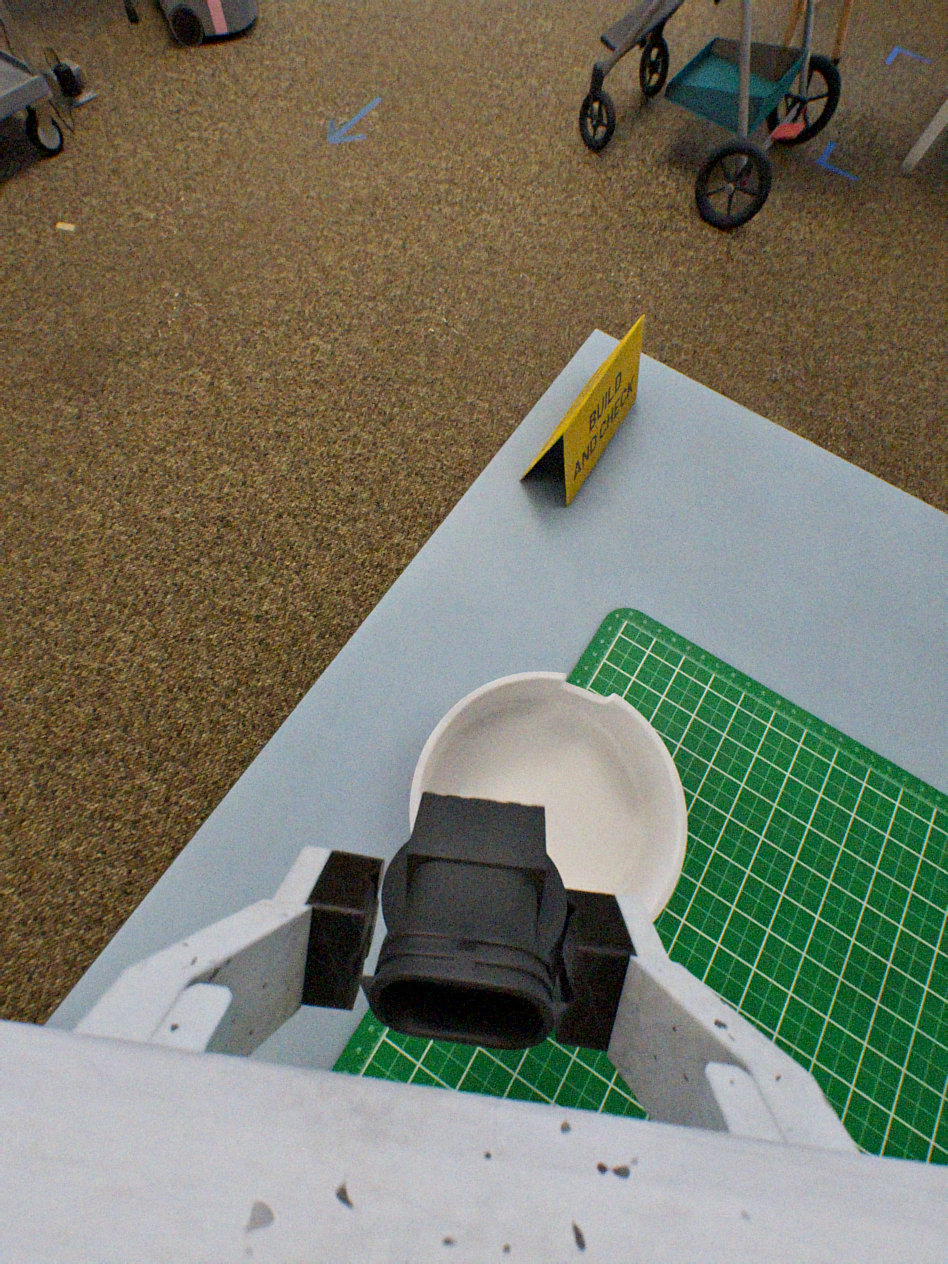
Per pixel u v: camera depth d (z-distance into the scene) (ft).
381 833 1.132
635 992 0.255
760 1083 0.198
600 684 1.270
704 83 5.505
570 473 1.358
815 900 1.141
